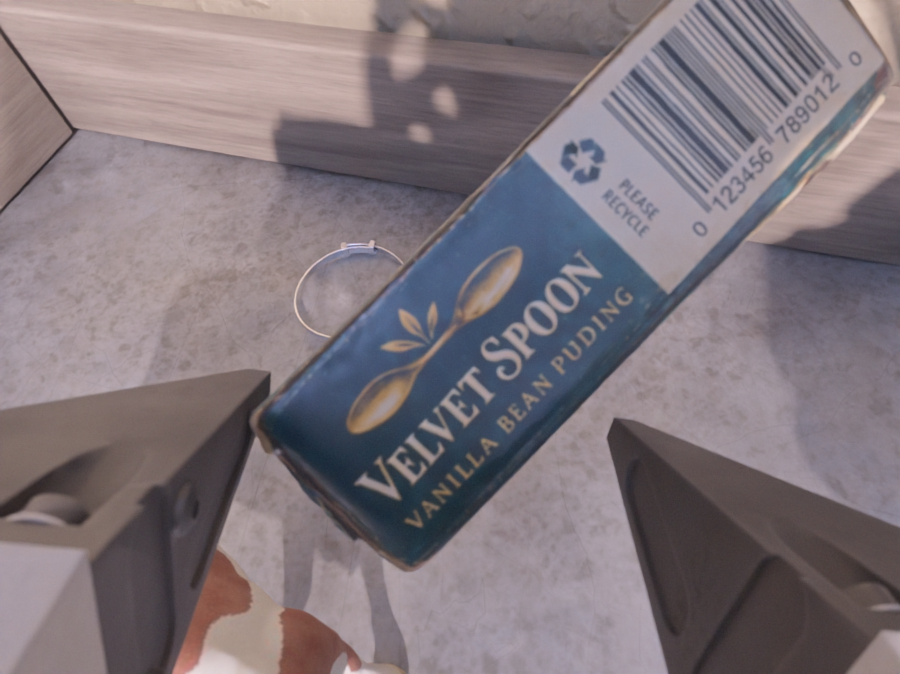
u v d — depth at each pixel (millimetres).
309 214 295
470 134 260
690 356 238
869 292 247
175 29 264
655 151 91
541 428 91
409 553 90
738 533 74
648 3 218
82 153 333
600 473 216
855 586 62
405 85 249
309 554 208
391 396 88
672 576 89
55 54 297
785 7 93
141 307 272
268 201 302
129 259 288
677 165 91
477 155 268
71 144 338
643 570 97
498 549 204
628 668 183
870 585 62
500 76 232
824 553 73
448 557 204
